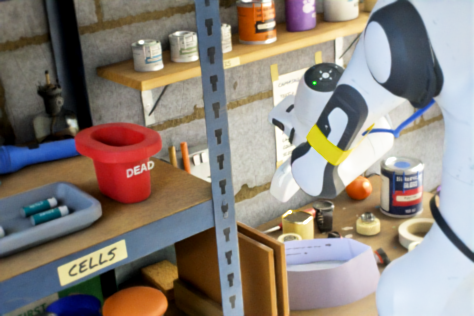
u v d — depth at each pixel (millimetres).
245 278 1261
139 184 1044
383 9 808
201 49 975
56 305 1286
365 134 1164
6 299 890
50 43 1329
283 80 1703
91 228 993
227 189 1065
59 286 932
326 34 1530
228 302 1124
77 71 1359
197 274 1387
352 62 1012
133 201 1051
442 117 2133
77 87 1376
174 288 1445
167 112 1526
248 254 1232
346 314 1396
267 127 1712
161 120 1522
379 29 802
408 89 803
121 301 1146
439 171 2190
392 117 1990
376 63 813
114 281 1504
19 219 1025
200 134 1594
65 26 1331
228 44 1435
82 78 1351
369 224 1675
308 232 1643
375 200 1842
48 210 1012
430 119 2099
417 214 1750
